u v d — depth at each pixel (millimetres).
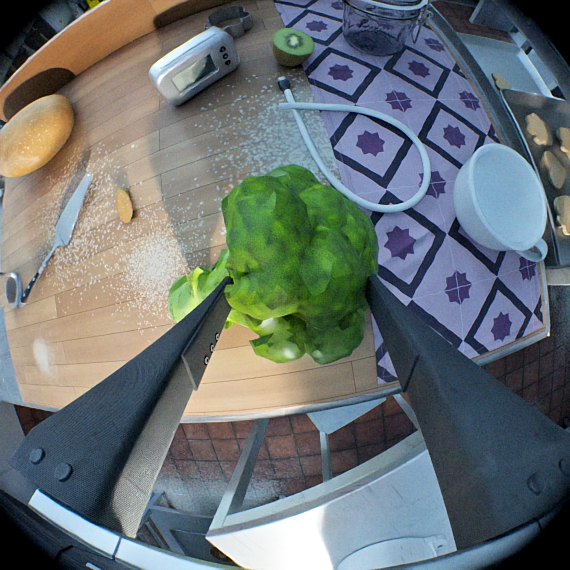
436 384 54
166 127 262
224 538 215
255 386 242
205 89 257
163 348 73
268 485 1156
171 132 260
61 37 199
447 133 222
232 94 253
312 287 105
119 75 279
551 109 236
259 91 249
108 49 274
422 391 60
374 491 198
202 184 253
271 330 124
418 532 188
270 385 241
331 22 239
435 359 61
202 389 249
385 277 229
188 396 73
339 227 123
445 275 222
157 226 258
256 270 102
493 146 157
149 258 258
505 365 1021
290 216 101
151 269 257
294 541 206
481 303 216
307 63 242
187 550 1003
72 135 285
